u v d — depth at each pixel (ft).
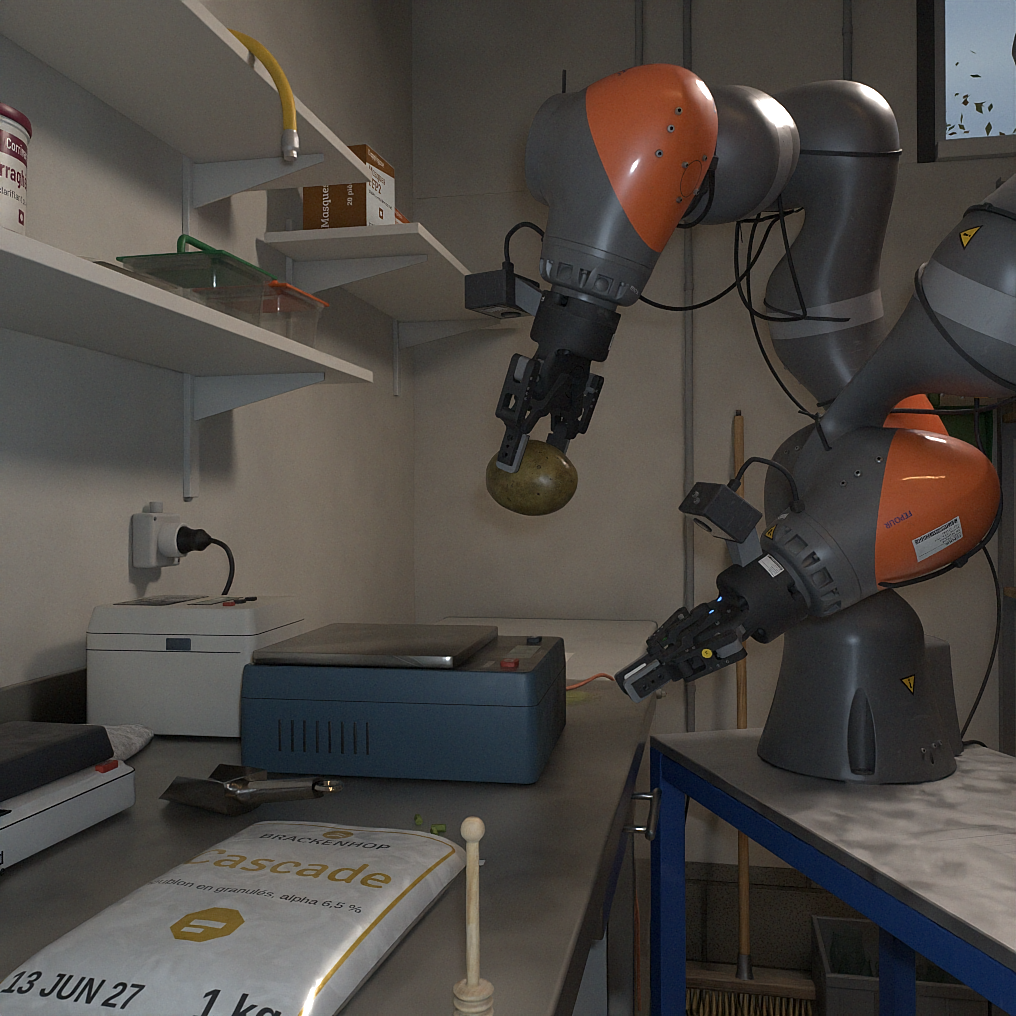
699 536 7.954
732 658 2.658
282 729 3.129
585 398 3.124
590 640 6.699
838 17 7.737
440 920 2.042
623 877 4.615
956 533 2.750
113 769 2.725
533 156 2.835
